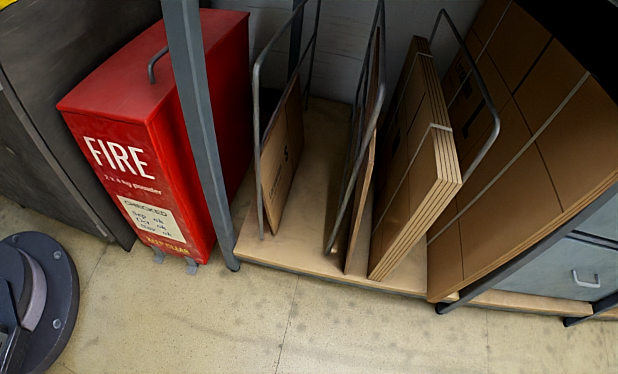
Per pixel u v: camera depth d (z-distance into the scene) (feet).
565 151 1.152
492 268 1.582
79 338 2.022
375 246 2.226
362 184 1.520
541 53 1.419
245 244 2.329
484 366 2.237
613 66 1.055
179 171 1.706
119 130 1.328
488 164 1.847
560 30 1.511
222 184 1.714
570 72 1.163
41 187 1.829
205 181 1.598
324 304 2.542
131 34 1.916
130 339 2.120
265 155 1.893
